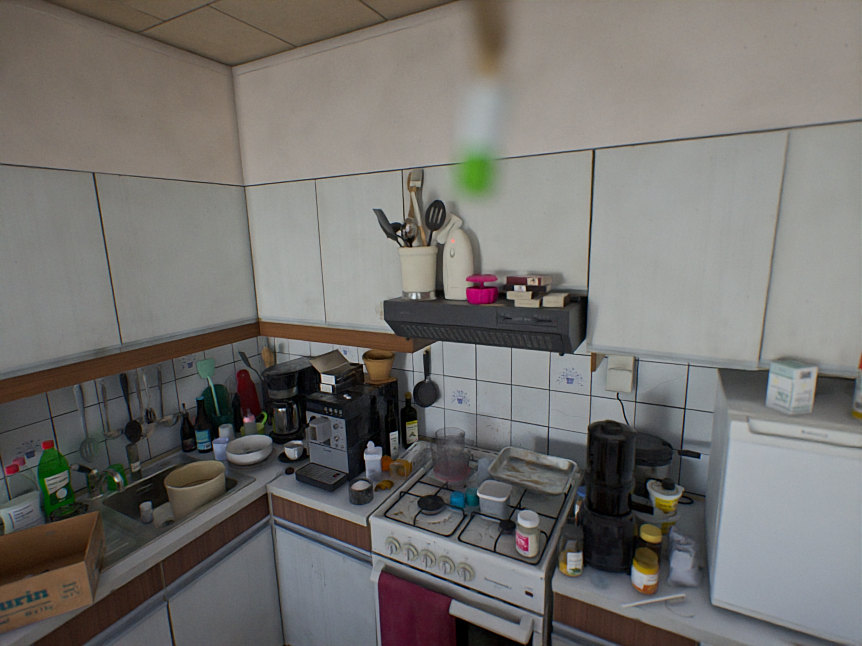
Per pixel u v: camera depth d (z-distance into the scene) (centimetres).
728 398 116.2
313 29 151.6
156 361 166.4
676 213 118.0
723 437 114.6
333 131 165.3
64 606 117.6
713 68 109.6
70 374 142.7
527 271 140.6
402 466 186.0
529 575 126.6
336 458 176.2
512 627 127.4
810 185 105.1
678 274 120.3
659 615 112.3
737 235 112.1
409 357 206.7
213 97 176.7
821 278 107.3
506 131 135.8
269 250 191.8
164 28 147.9
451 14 136.8
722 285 115.6
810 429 98.9
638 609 114.5
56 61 132.3
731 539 108.3
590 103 123.7
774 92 105.1
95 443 173.5
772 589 106.1
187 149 168.9
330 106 163.9
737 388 123.1
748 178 109.0
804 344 111.1
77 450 171.9
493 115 23.2
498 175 139.4
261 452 187.8
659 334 125.3
